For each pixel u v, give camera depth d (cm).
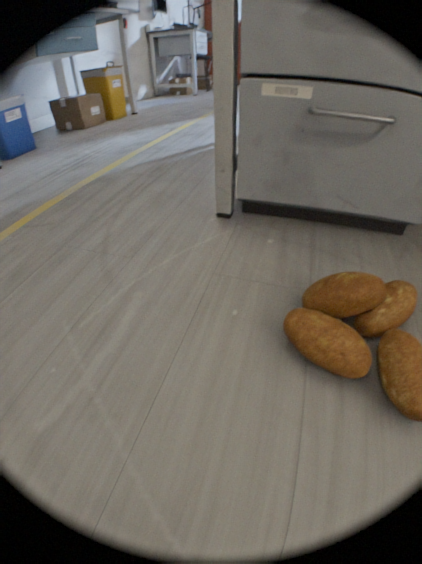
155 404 30.9
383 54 34.8
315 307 38.1
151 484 24.3
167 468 25.6
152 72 298.8
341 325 32.1
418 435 26.6
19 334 38.6
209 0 367.6
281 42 38.5
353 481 23.9
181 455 26.6
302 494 23.4
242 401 31.2
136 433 28.3
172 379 33.5
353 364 29.7
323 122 45.1
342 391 31.7
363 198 51.9
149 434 28.3
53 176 93.5
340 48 36.5
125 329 39.6
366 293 33.7
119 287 46.7
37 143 141.8
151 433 28.3
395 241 57.1
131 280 48.1
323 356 30.9
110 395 31.7
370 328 35.1
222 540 20.4
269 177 55.0
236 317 41.2
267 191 57.2
